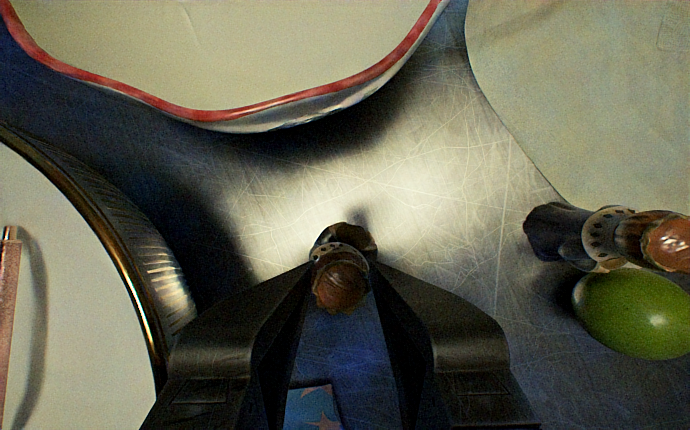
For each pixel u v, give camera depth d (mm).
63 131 201
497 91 190
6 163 138
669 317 135
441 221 193
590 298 160
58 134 201
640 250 117
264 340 74
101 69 133
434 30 192
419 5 150
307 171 195
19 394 180
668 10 184
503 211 191
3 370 160
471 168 192
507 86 189
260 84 183
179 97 158
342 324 195
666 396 189
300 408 186
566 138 188
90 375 183
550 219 174
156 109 108
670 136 186
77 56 126
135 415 171
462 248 192
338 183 195
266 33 184
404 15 161
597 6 186
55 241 177
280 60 183
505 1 177
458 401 61
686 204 186
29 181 149
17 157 133
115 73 139
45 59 104
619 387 190
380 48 167
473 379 66
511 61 189
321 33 182
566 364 191
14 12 109
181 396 61
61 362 184
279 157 196
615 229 131
